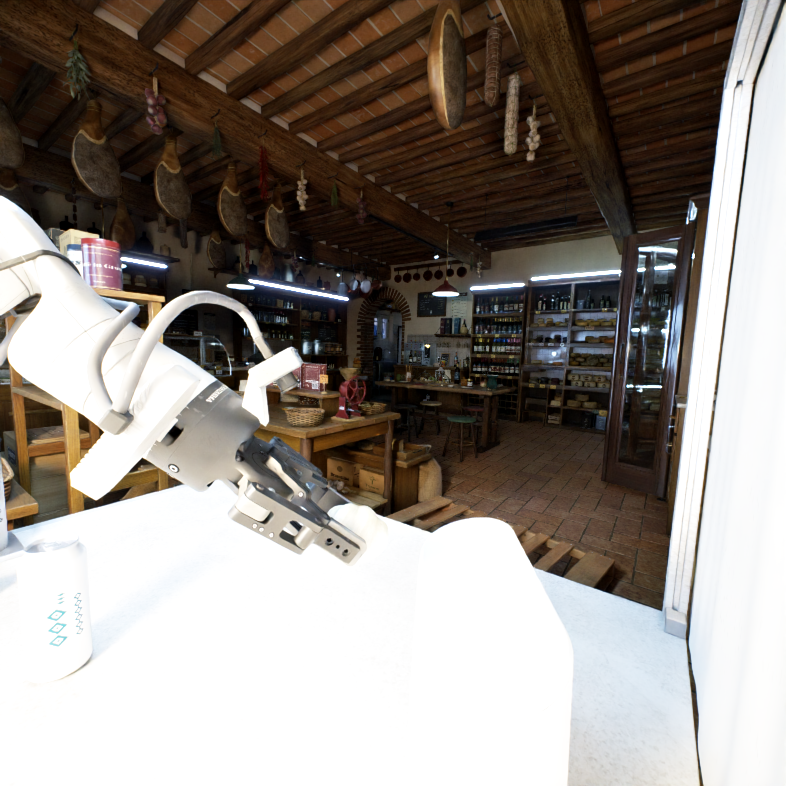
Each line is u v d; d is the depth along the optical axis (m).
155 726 0.427
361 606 0.636
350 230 6.152
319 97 2.976
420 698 0.265
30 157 3.727
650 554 2.301
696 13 2.163
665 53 2.449
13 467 1.824
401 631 0.582
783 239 0.320
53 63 2.197
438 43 1.505
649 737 0.431
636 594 1.907
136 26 2.364
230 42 2.369
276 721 0.436
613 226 4.651
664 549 2.367
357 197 4.138
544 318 6.635
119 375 0.245
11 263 0.236
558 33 1.897
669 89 2.749
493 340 7.202
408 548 0.828
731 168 0.539
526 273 6.772
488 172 4.116
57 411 3.295
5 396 3.002
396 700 0.467
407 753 0.389
